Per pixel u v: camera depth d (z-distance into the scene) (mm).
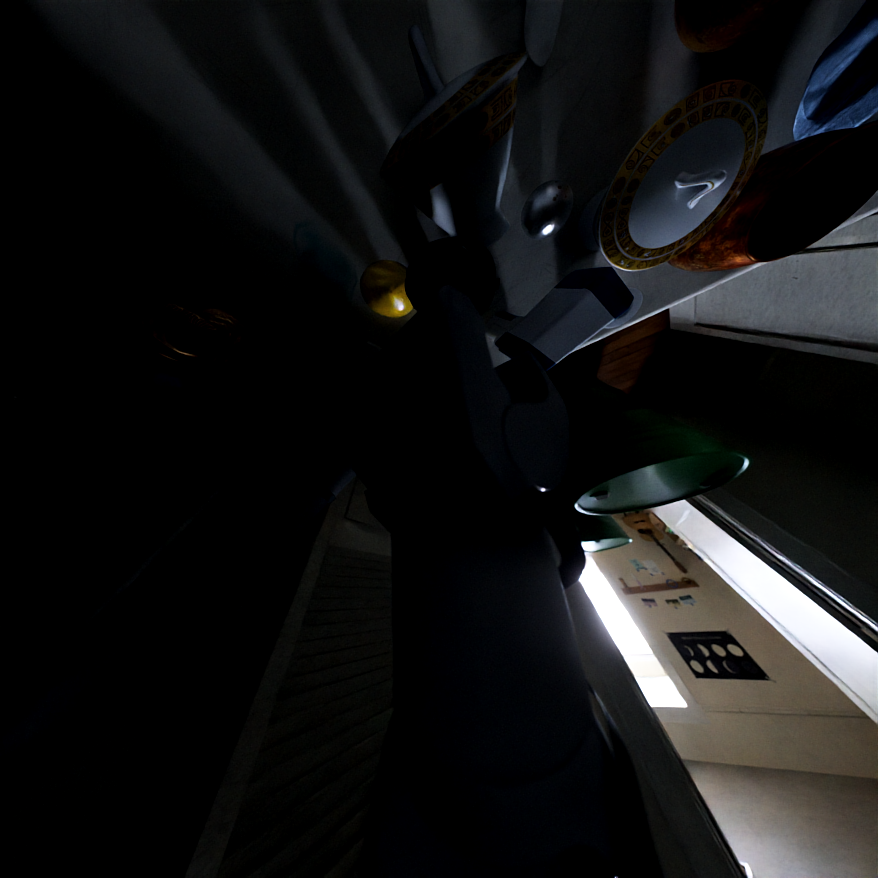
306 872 365
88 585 446
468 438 54
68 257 205
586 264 245
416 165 137
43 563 404
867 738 1803
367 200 194
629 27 145
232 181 179
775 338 794
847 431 1010
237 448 412
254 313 254
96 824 341
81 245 200
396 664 68
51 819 323
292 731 435
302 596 556
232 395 338
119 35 133
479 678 54
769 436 1292
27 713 86
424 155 132
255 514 155
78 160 166
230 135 163
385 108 160
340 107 158
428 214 174
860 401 914
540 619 61
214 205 189
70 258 206
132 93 147
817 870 1213
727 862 645
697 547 1665
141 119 155
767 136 185
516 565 64
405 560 71
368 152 174
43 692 91
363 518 870
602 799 52
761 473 1199
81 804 341
